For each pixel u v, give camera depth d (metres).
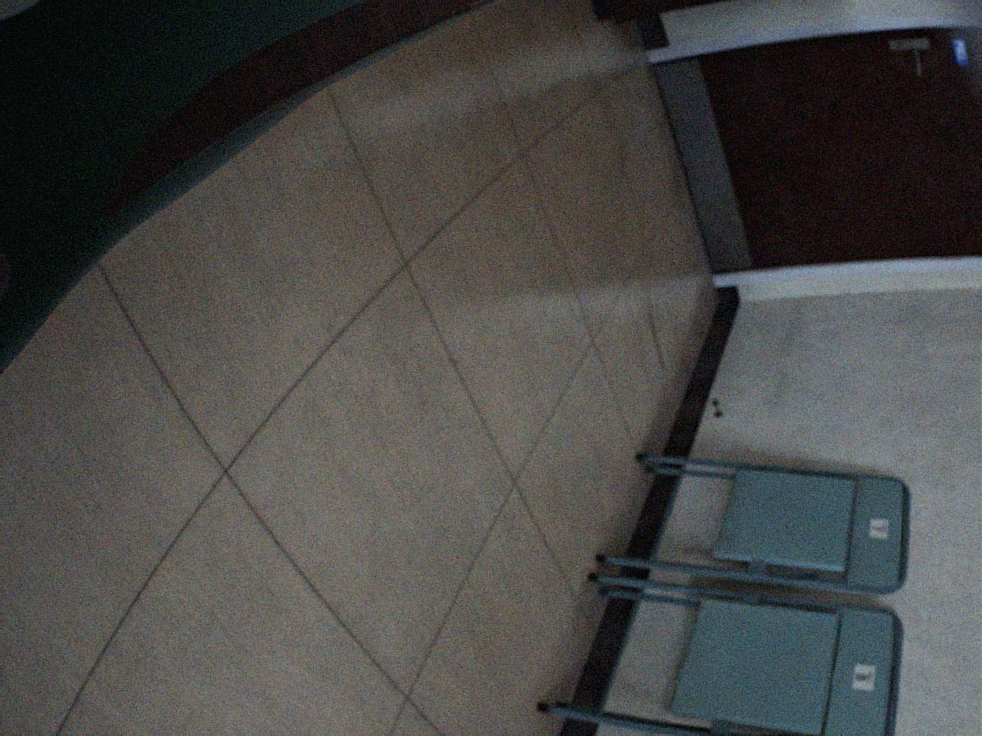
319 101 1.131
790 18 2.384
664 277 2.752
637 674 2.052
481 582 1.660
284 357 1.121
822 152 2.760
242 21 0.210
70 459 0.740
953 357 2.680
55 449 0.716
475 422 1.650
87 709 0.737
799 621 1.932
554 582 1.969
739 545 2.138
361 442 1.306
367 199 1.287
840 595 2.060
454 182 1.546
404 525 1.419
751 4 2.377
